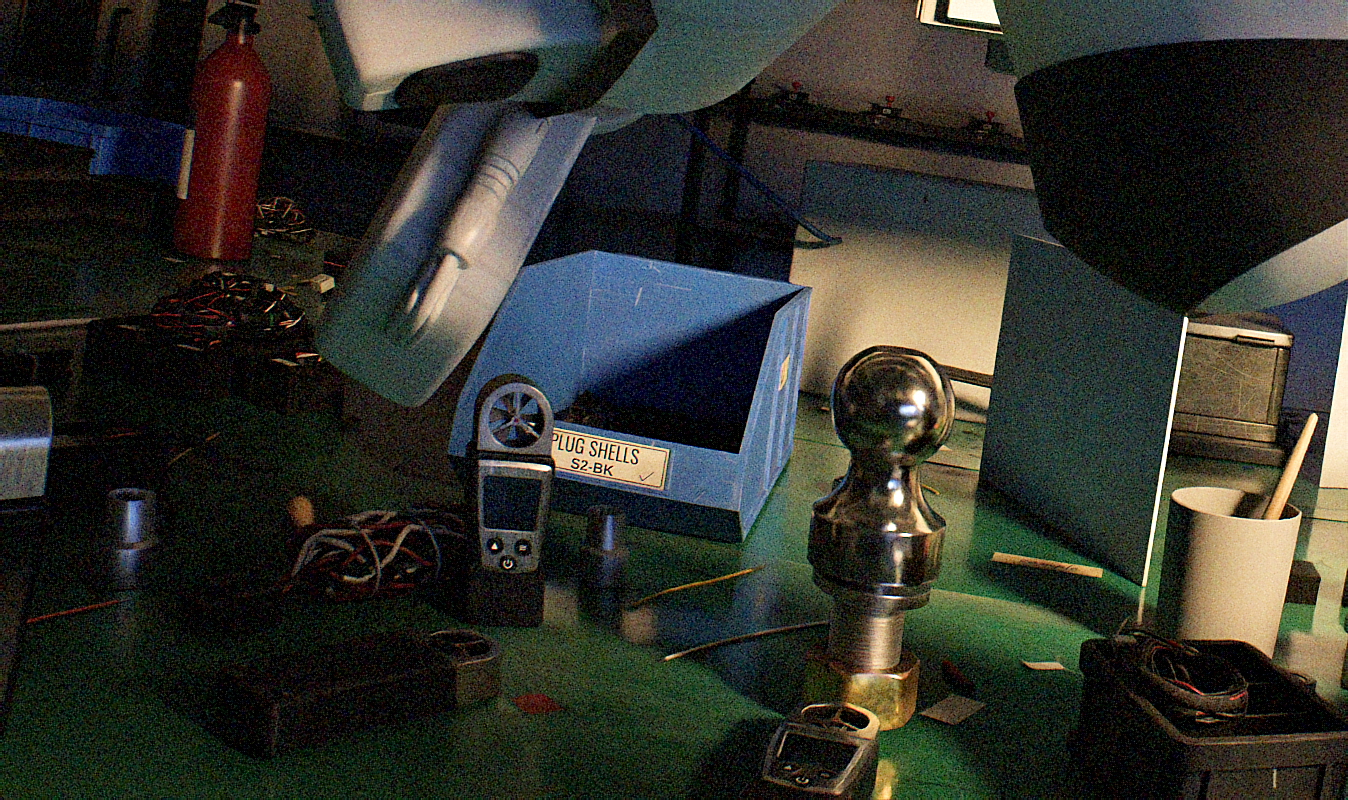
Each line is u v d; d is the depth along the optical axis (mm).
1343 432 1386
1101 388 1037
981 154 3951
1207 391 1486
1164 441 949
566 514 842
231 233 1429
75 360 887
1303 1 271
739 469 835
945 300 1453
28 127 1580
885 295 1451
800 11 290
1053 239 1536
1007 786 577
